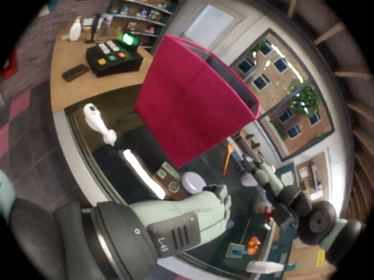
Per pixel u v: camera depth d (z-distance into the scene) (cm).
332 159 107.8
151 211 7.1
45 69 57.7
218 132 22.6
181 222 7.1
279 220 6.9
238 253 29.0
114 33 57.4
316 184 136.2
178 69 21.1
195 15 144.4
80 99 26.9
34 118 51.4
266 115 188.4
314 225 5.1
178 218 7.2
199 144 27.1
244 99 39.1
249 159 21.8
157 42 220.2
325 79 73.7
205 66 17.9
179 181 35.0
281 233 85.3
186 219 7.4
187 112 25.1
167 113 29.2
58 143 72.4
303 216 7.6
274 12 64.1
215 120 21.8
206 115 22.6
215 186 14.6
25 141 36.7
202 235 7.5
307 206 7.8
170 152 35.6
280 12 52.5
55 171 60.7
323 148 122.2
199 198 9.2
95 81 33.0
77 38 31.9
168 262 19.7
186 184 33.5
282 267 15.0
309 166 154.9
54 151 66.4
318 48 50.0
